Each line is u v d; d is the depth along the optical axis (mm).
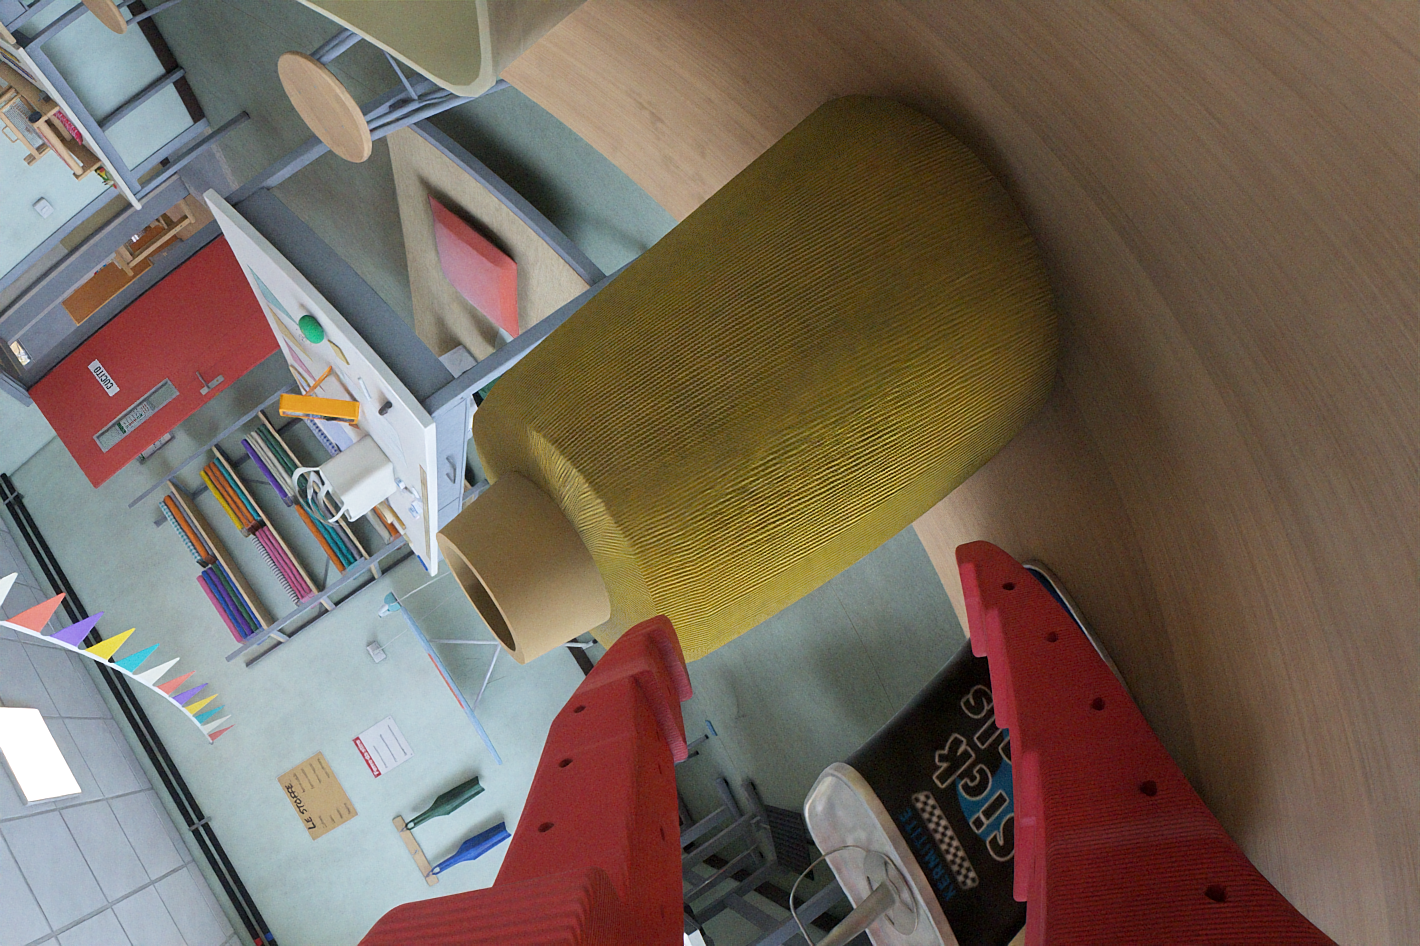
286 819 4755
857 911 114
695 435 80
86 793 4263
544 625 110
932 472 67
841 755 1488
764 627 1663
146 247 6263
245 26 1929
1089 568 57
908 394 62
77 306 8835
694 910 2921
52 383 4811
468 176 1356
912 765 103
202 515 5003
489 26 92
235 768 4911
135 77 2873
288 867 4742
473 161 1317
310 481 2089
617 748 62
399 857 4434
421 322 2475
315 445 4690
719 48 90
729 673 2079
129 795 4745
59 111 2433
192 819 4958
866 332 62
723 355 76
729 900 2289
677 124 134
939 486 70
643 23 108
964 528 114
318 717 4677
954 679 100
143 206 5343
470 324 2053
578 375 92
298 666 4738
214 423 4998
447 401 1365
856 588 1107
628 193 1068
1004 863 76
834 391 68
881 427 66
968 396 56
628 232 1174
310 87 1166
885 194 52
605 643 126
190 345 4446
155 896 4223
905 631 971
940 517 124
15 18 1862
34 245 3700
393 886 4444
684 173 150
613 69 139
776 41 69
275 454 4387
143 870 4292
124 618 5277
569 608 107
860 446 69
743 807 2528
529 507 107
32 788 3724
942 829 93
